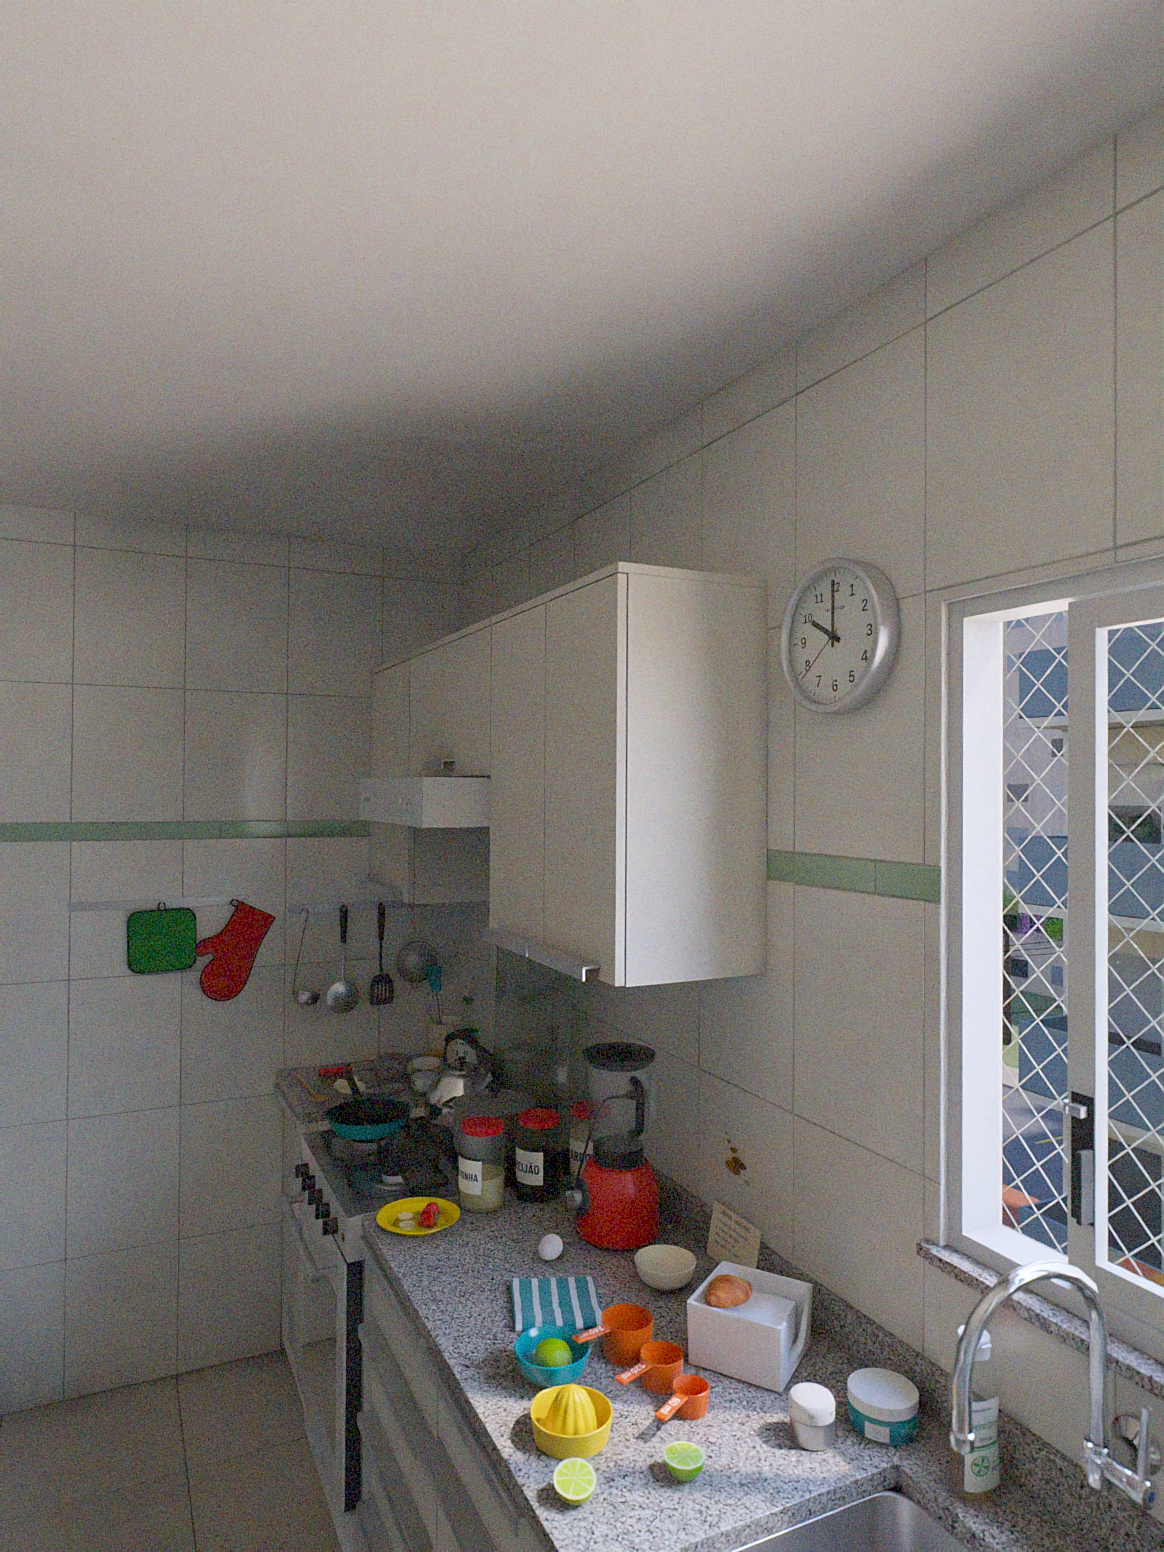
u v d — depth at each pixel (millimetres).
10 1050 2767
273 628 3087
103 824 2873
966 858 1395
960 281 1390
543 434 2196
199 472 2479
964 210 1337
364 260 1474
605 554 2380
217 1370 2968
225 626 3025
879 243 1419
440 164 1245
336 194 1310
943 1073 1409
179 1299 2953
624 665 1659
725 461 1919
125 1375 2887
